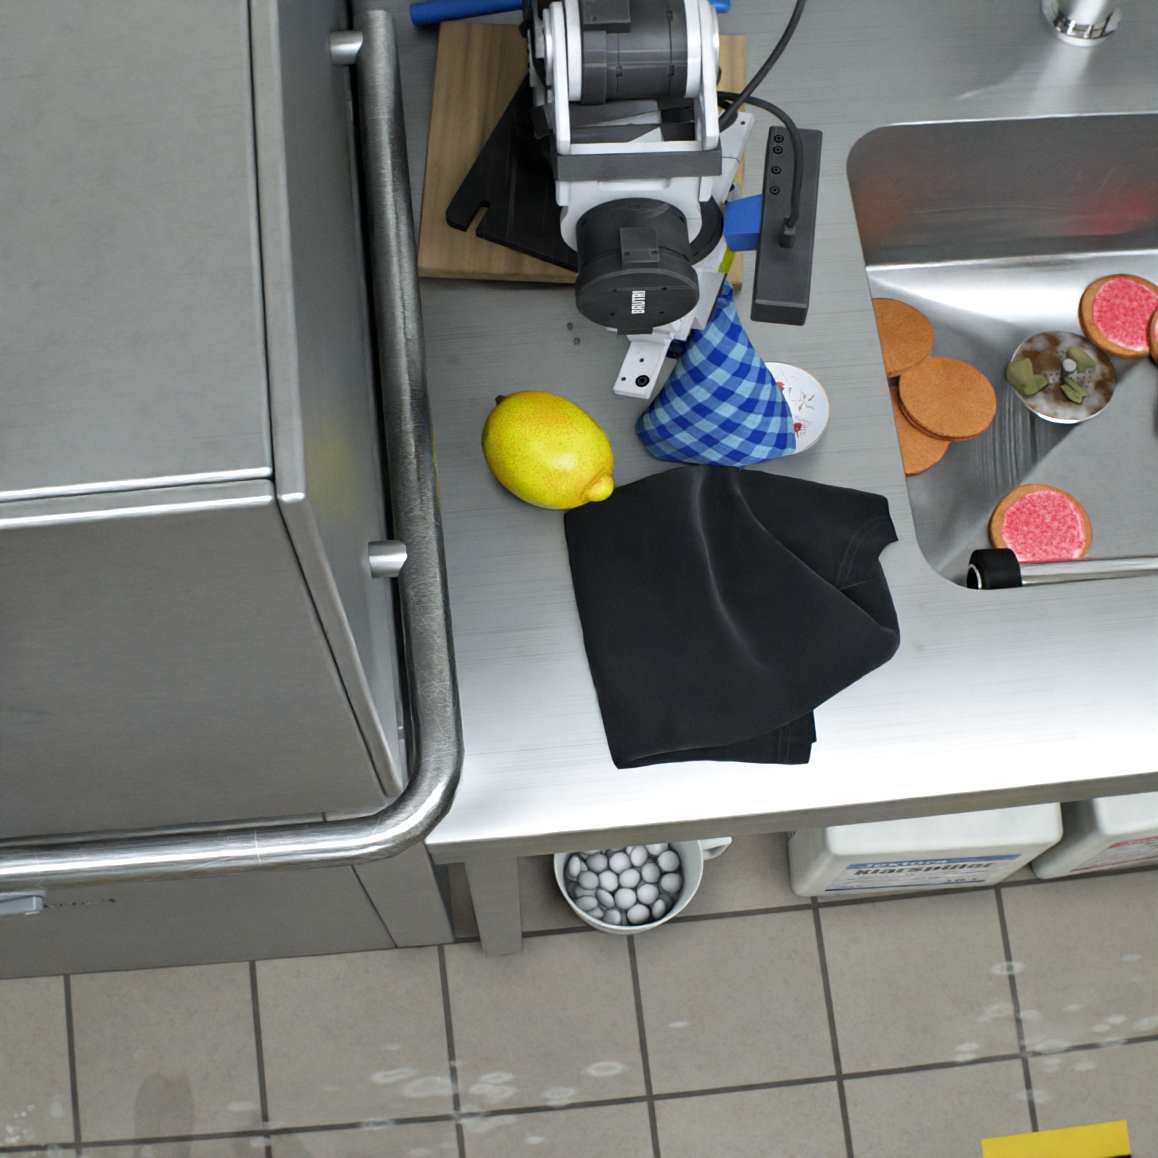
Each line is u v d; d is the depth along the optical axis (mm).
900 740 1322
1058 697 1334
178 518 745
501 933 1935
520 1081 2093
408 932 1886
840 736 1322
